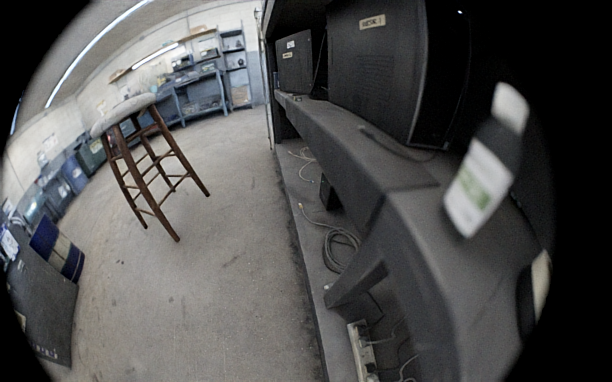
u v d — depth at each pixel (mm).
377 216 152
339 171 220
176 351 374
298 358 377
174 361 343
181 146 1696
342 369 275
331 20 206
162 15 791
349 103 321
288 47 469
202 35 1562
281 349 403
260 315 489
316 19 398
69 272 415
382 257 150
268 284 567
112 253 674
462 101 111
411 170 149
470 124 226
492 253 58
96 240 755
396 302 375
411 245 102
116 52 965
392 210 125
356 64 230
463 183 67
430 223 101
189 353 377
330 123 258
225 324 466
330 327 368
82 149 1657
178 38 1455
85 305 387
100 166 2579
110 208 1024
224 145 1472
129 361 280
